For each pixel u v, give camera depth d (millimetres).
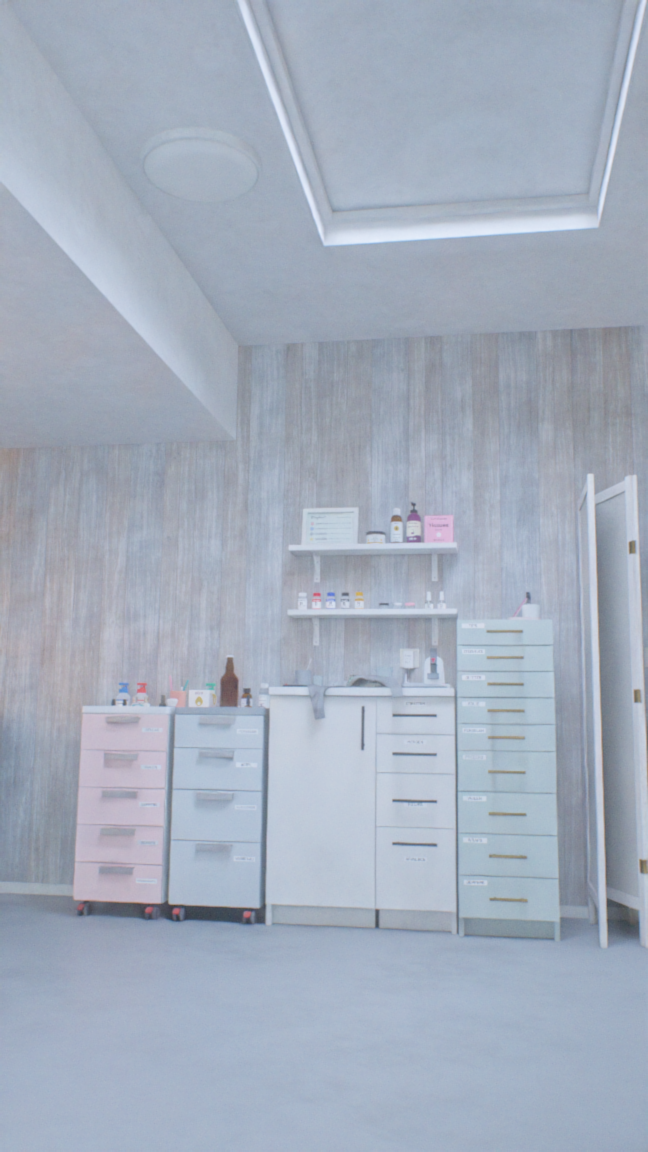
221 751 3842
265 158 3070
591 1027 2534
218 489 4515
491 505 4298
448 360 4429
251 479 4496
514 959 3257
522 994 2836
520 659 3693
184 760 3887
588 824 3900
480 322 4302
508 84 3027
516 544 4254
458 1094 2064
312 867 3741
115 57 2611
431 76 3008
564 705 4119
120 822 3891
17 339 3365
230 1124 1896
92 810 3917
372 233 3602
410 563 4317
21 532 4642
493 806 3628
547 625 3696
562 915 3984
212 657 4399
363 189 3491
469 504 4314
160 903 4171
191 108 2824
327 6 2633
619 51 2680
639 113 2820
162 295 3541
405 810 3717
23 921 3765
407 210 3558
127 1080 2120
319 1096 2044
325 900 3715
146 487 4574
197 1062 2237
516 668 3691
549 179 3403
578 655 4141
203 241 3607
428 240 3578
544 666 3675
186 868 3821
